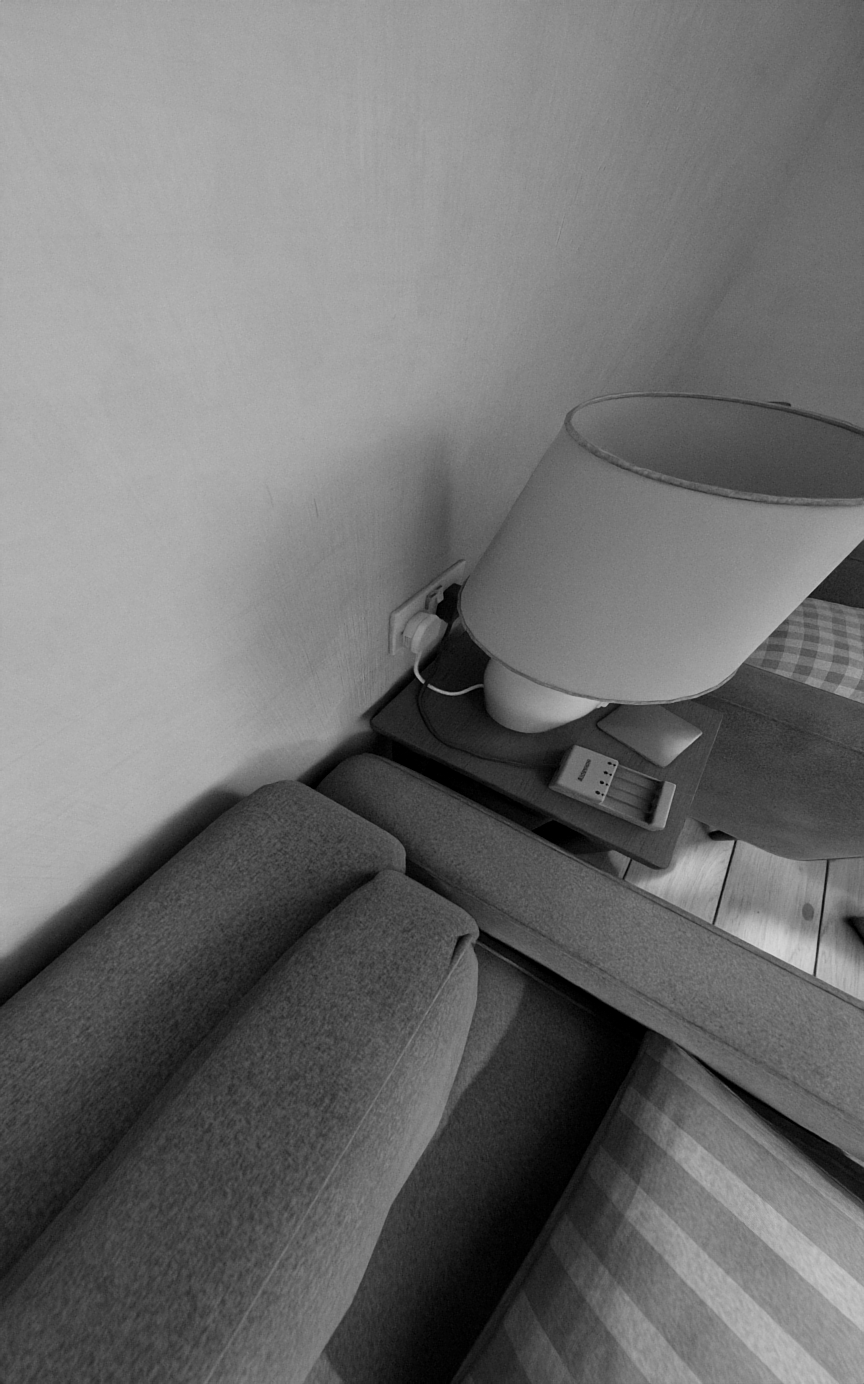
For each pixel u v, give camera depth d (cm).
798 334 74.1
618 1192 33.6
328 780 49.7
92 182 10.4
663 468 32.6
